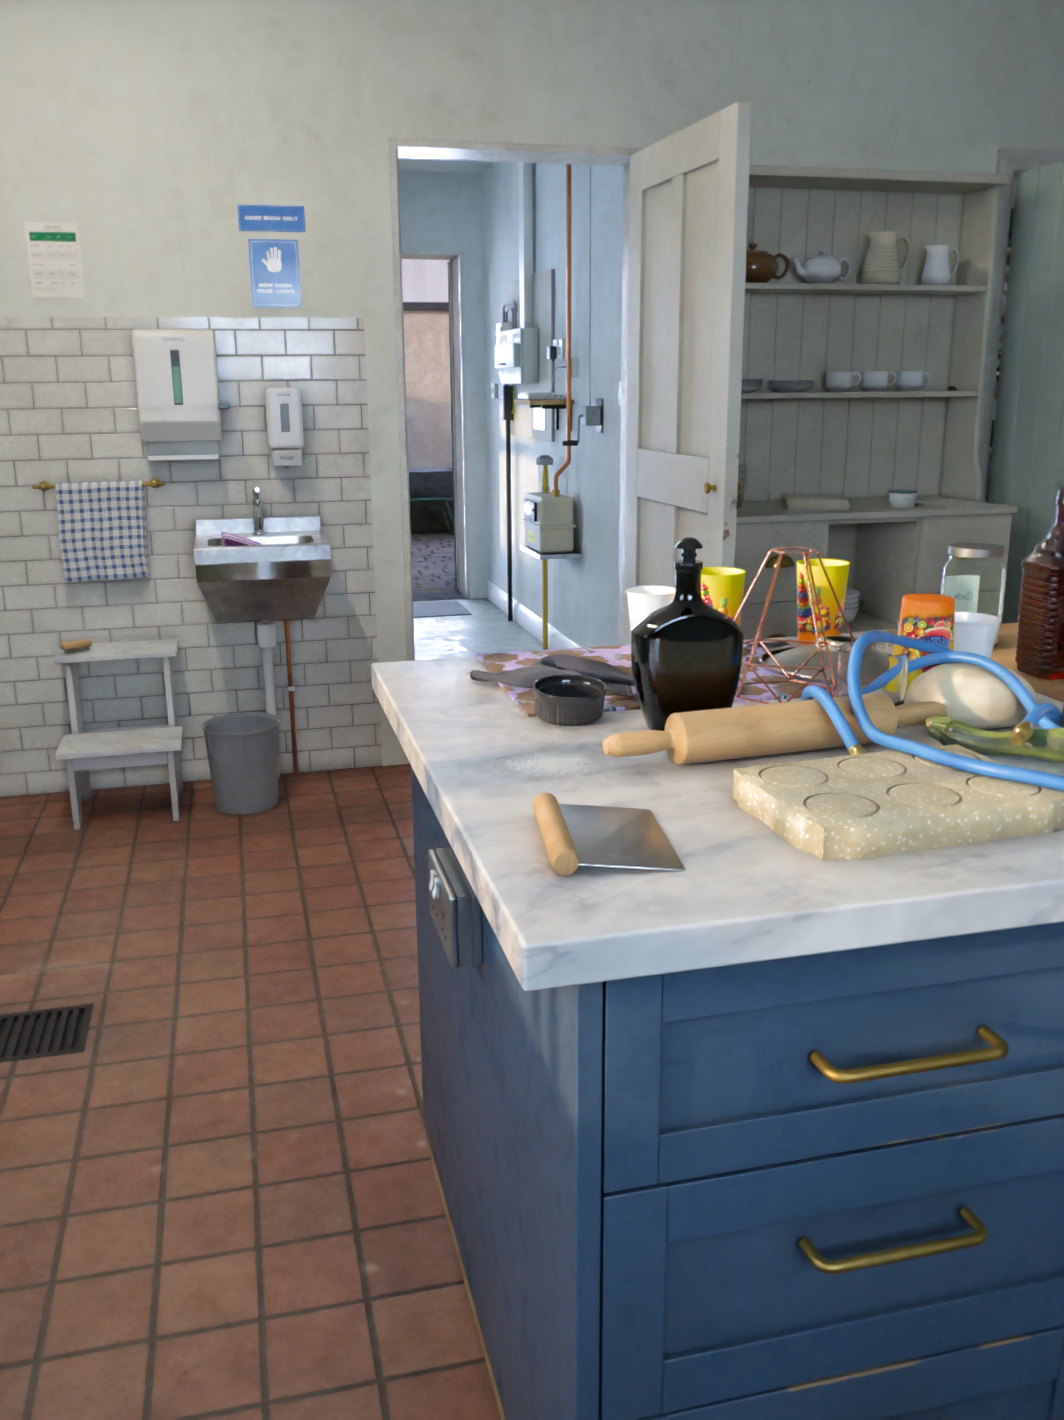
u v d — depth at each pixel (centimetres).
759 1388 108.3
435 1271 180.7
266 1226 190.6
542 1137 108.8
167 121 352.9
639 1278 101.8
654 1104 97.6
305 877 325.3
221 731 383.9
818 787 111.5
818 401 420.8
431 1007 175.8
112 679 389.5
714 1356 106.0
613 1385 104.1
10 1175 203.4
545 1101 106.6
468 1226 155.9
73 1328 170.2
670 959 91.1
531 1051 110.8
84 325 361.3
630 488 409.6
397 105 366.9
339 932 292.5
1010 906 97.7
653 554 397.6
